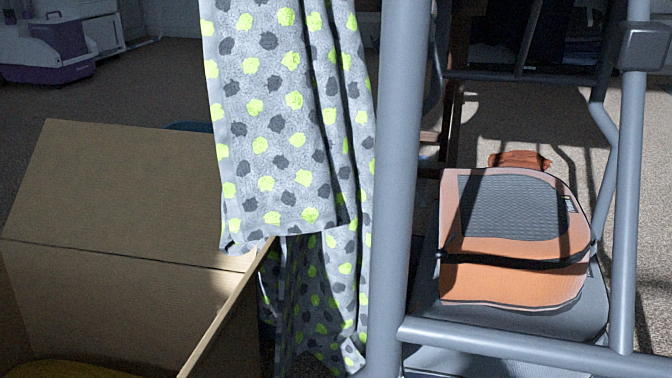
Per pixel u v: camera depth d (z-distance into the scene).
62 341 0.683
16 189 1.358
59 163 0.656
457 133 1.265
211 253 0.584
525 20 2.364
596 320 0.614
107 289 0.623
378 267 0.275
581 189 1.386
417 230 1.185
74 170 0.649
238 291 0.302
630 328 0.276
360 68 0.387
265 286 0.571
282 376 0.414
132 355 0.664
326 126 0.379
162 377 0.670
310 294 0.466
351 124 0.402
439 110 2.010
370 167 0.413
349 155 0.397
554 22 2.329
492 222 0.654
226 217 0.393
